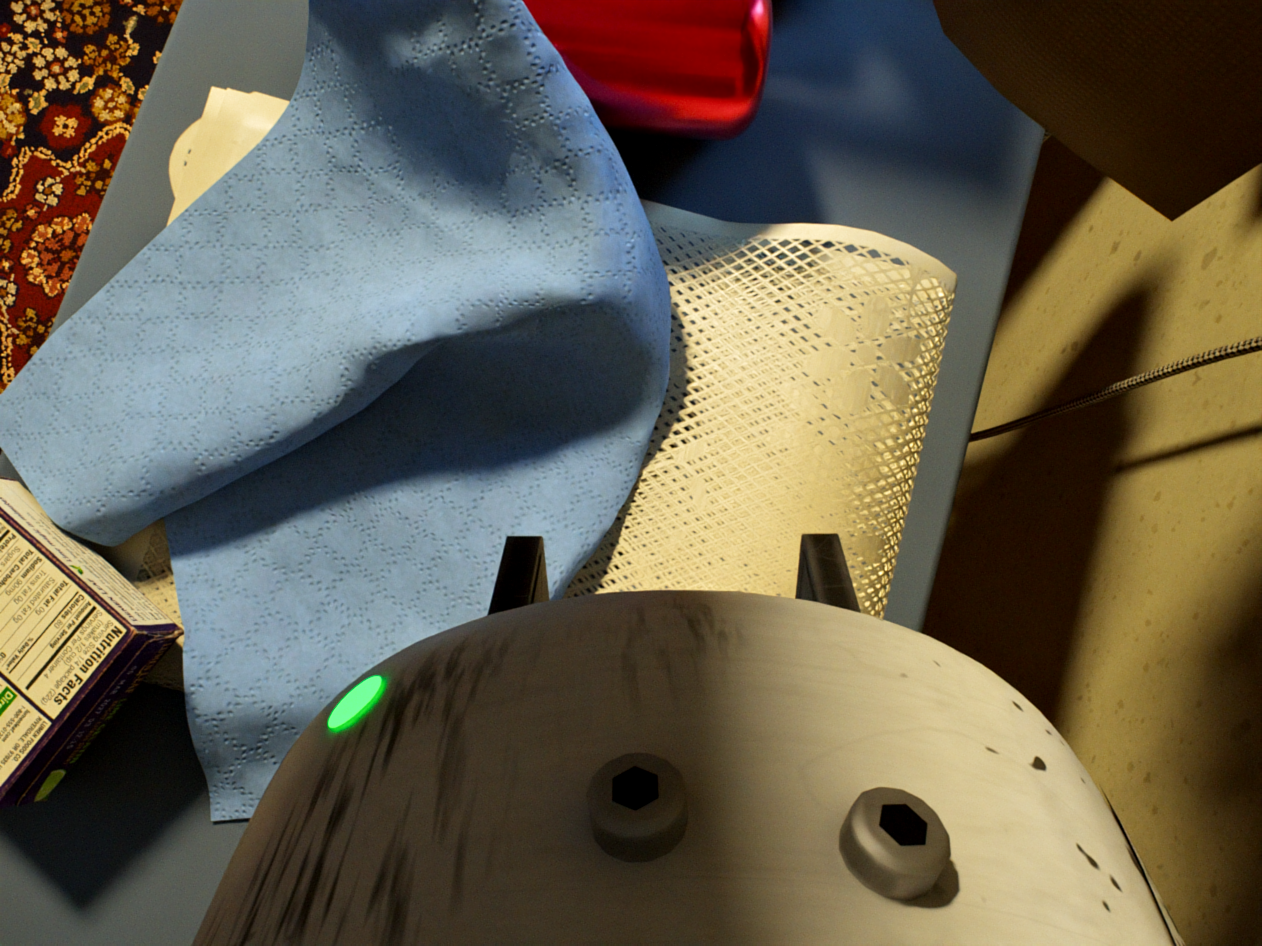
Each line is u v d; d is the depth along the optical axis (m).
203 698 0.296
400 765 0.060
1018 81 0.173
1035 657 0.546
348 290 0.320
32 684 0.276
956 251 0.354
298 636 0.313
